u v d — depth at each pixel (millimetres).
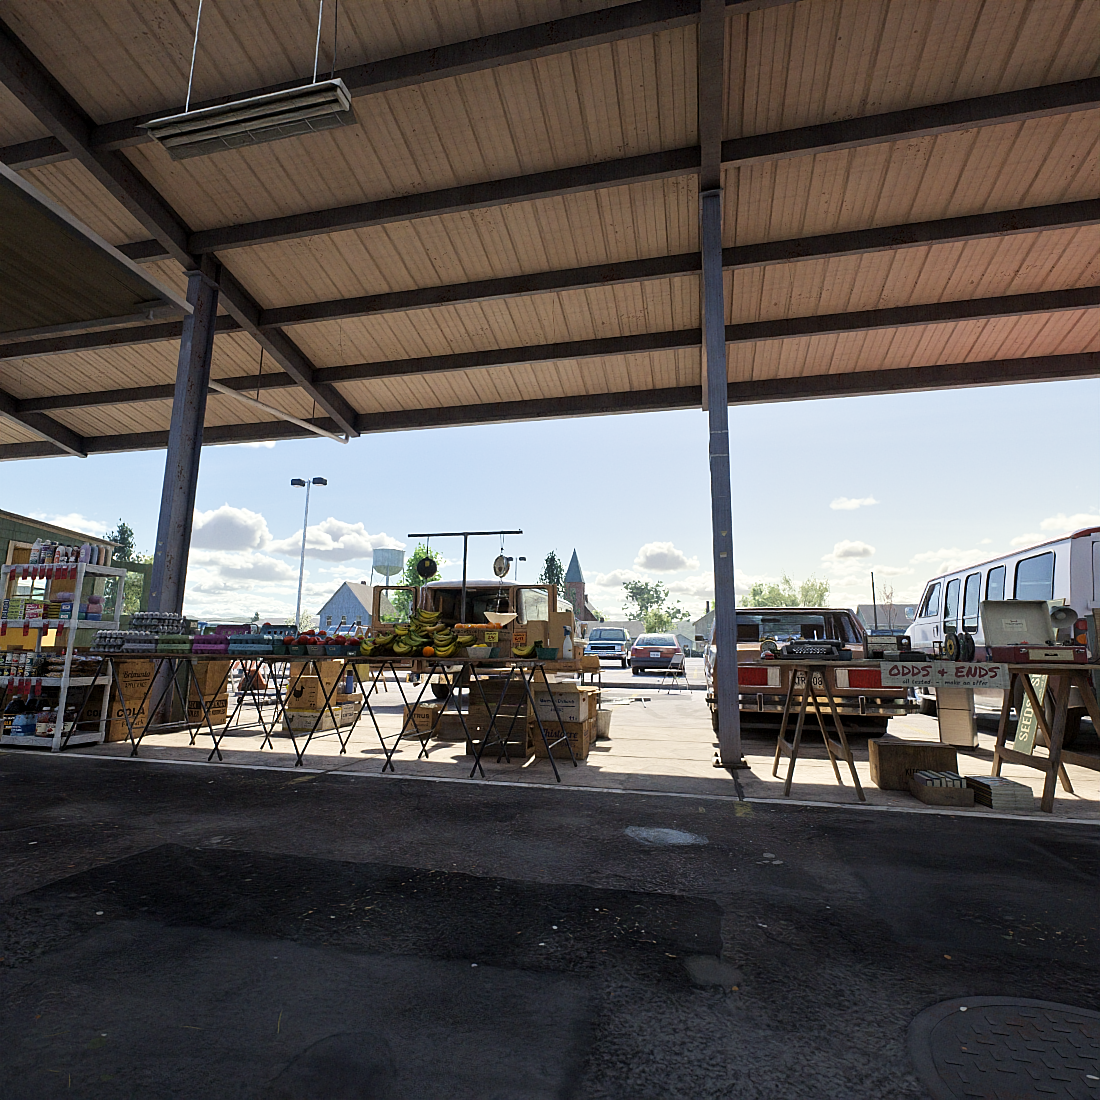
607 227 5954
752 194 5536
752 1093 1127
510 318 7200
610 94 4814
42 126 5345
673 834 2732
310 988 1456
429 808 3124
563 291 6758
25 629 4881
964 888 2141
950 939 1753
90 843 2501
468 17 4387
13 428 10417
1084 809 3286
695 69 4611
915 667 3386
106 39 4671
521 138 5185
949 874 2276
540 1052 1235
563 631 4519
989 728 6970
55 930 1735
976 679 3309
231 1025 1310
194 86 4974
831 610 6685
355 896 2001
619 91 4812
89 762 4230
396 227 6111
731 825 2888
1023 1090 1144
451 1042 1263
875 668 5424
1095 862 2432
